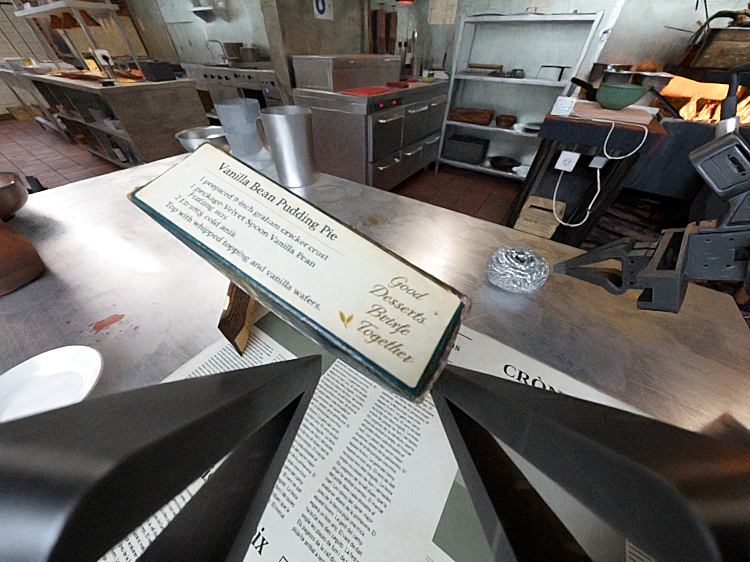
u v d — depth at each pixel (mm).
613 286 268
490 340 302
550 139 1276
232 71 3357
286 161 567
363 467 209
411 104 2003
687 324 324
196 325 312
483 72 2300
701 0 1634
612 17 1875
